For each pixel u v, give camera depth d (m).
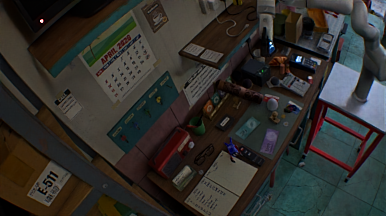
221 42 1.031
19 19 0.498
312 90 1.271
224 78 1.476
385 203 1.296
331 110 1.961
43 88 0.652
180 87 1.180
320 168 1.698
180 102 1.235
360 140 1.698
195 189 1.121
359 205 1.394
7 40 0.494
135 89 0.968
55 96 0.695
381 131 0.960
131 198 0.554
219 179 1.120
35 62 0.597
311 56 1.419
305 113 1.328
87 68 0.752
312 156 1.781
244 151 1.162
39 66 0.613
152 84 1.031
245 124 1.261
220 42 1.032
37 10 0.423
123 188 0.527
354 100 1.110
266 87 1.371
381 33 2.306
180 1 0.946
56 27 0.554
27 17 0.411
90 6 0.526
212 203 1.057
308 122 1.890
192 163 1.218
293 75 1.345
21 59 0.554
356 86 1.093
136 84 0.956
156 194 1.421
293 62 1.369
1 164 0.297
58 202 0.421
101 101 0.859
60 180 0.410
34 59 0.590
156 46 0.958
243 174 1.102
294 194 1.650
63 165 0.365
